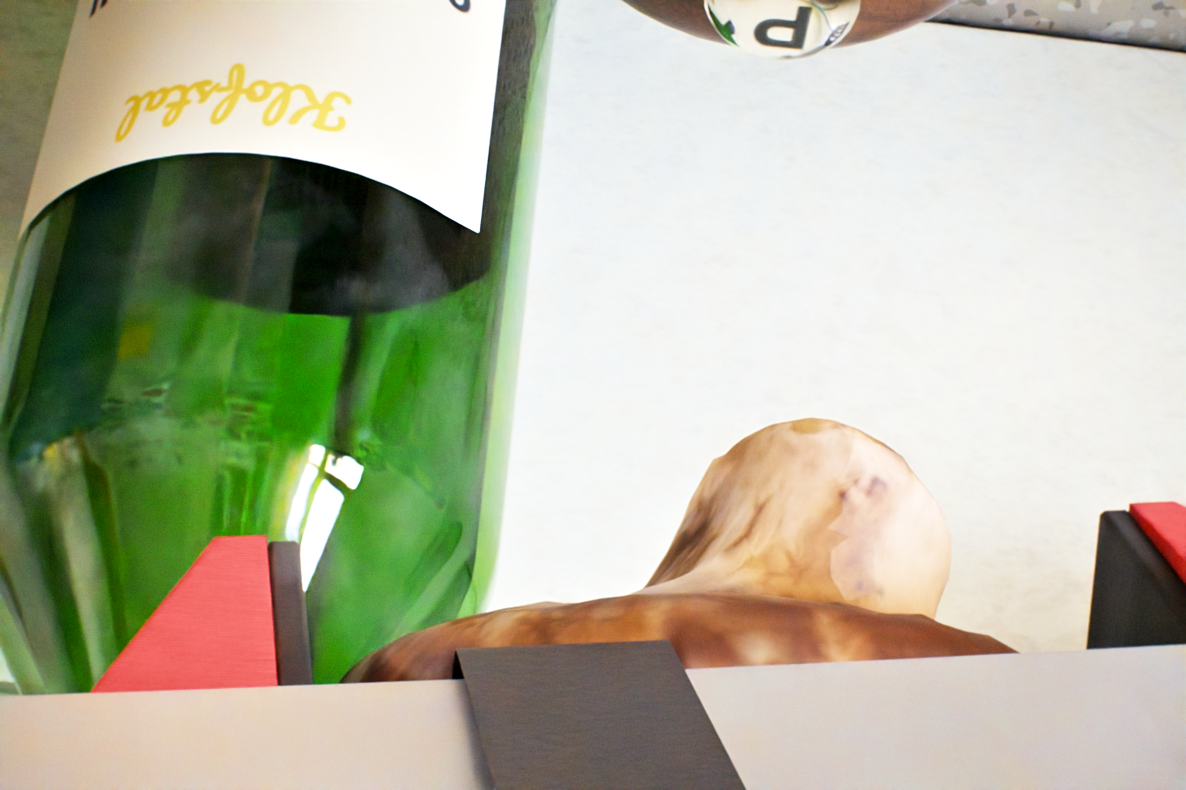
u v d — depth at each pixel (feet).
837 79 1.522
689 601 0.473
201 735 0.330
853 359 1.408
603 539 1.330
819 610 0.473
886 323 1.424
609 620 0.469
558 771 0.305
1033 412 1.398
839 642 0.467
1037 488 1.371
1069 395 1.407
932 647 0.475
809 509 0.523
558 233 1.439
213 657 0.477
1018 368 1.414
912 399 1.396
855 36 0.811
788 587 0.516
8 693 1.255
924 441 1.381
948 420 1.390
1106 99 1.532
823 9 0.737
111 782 0.318
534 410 1.372
